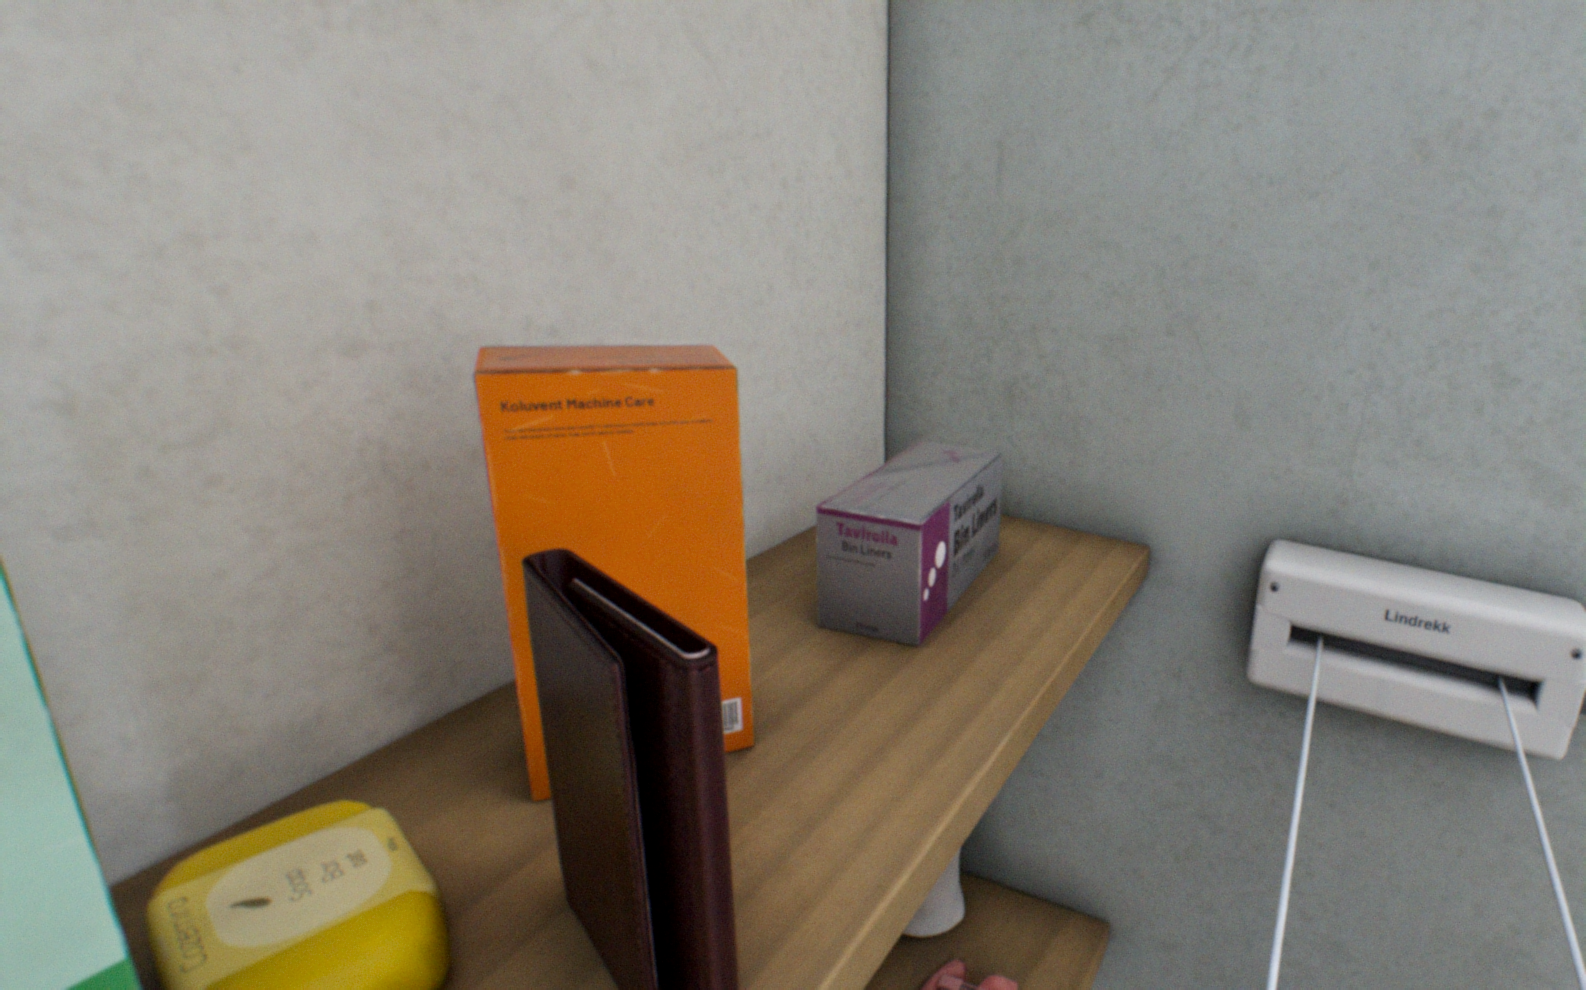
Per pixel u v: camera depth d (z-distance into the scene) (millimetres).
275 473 287
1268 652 551
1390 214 508
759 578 502
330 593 309
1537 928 594
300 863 239
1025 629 474
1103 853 700
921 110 587
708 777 210
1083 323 588
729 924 227
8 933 131
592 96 377
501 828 298
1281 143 518
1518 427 516
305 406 292
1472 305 507
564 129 367
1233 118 523
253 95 265
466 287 338
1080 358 595
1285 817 636
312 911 225
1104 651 650
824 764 348
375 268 306
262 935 217
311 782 314
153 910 222
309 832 251
